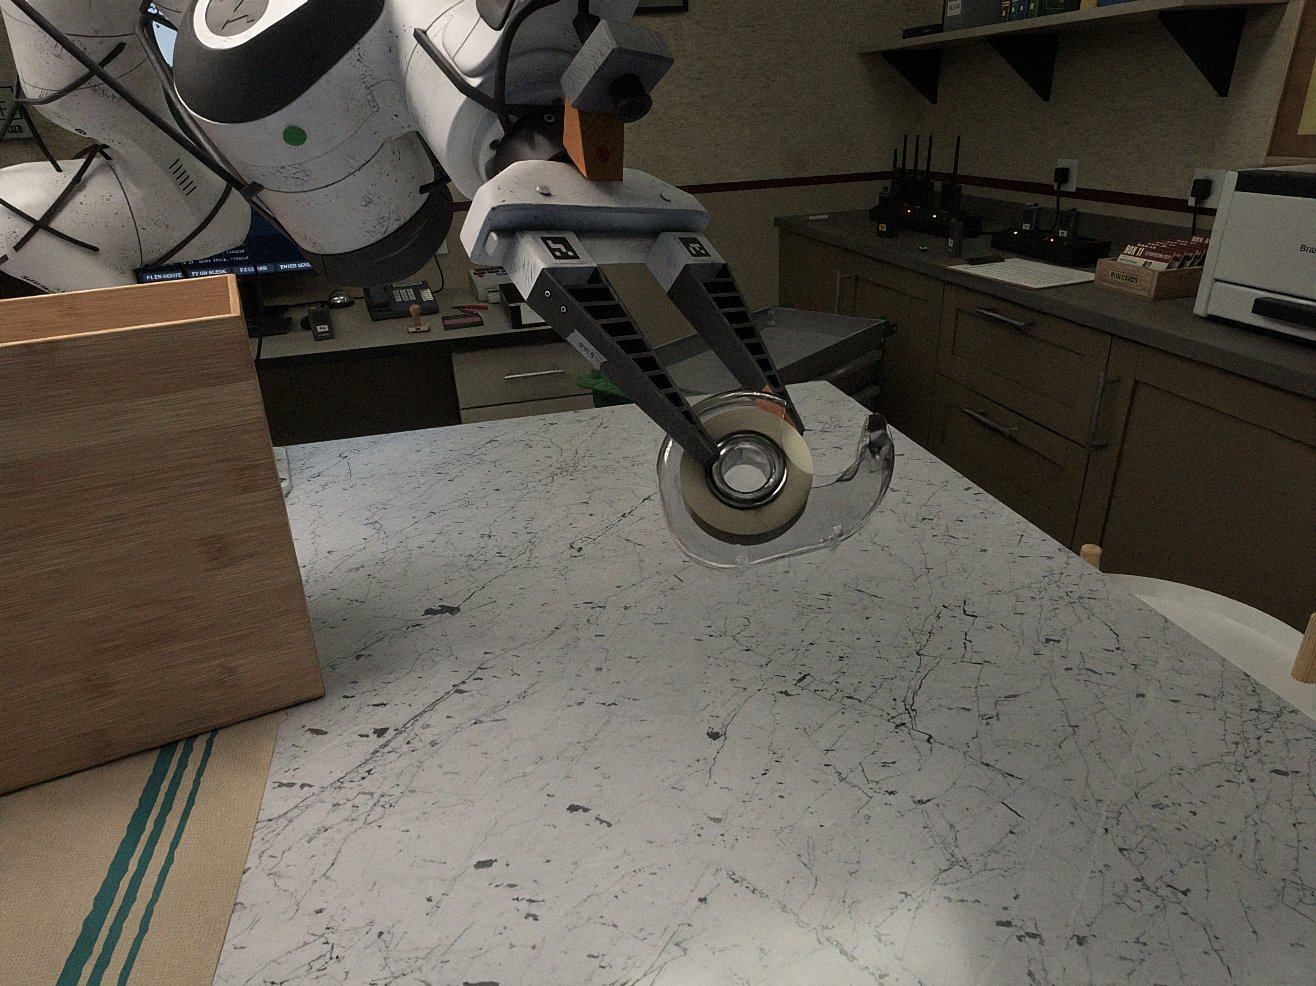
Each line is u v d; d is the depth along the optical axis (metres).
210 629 0.581
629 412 1.217
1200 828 0.495
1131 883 0.464
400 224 0.476
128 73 0.734
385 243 0.477
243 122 0.384
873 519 0.875
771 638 0.691
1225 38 1.759
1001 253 2.139
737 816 0.520
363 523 0.924
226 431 0.532
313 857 0.507
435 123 0.385
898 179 2.708
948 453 2.155
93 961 0.449
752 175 2.939
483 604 0.759
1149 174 2.048
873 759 0.560
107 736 0.580
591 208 0.363
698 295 0.385
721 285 0.398
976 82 2.642
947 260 2.086
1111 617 0.695
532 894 0.476
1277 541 1.290
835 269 2.641
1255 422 1.288
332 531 0.909
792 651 0.673
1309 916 0.440
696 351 2.037
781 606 0.734
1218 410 1.359
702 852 0.497
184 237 0.859
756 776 0.551
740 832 0.509
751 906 0.462
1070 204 2.323
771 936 0.445
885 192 2.412
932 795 0.529
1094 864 0.476
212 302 0.647
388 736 0.603
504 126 0.375
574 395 2.400
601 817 0.525
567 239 0.350
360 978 0.434
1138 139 2.065
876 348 2.082
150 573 0.547
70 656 0.546
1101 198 2.210
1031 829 0.501
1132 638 0.668
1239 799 0.514
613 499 0.950
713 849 0.498
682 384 1.835
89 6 0.683
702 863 0.489
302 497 0.995
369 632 0.727
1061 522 1.765
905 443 1.061
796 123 2.902
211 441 0.530
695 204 0.413
